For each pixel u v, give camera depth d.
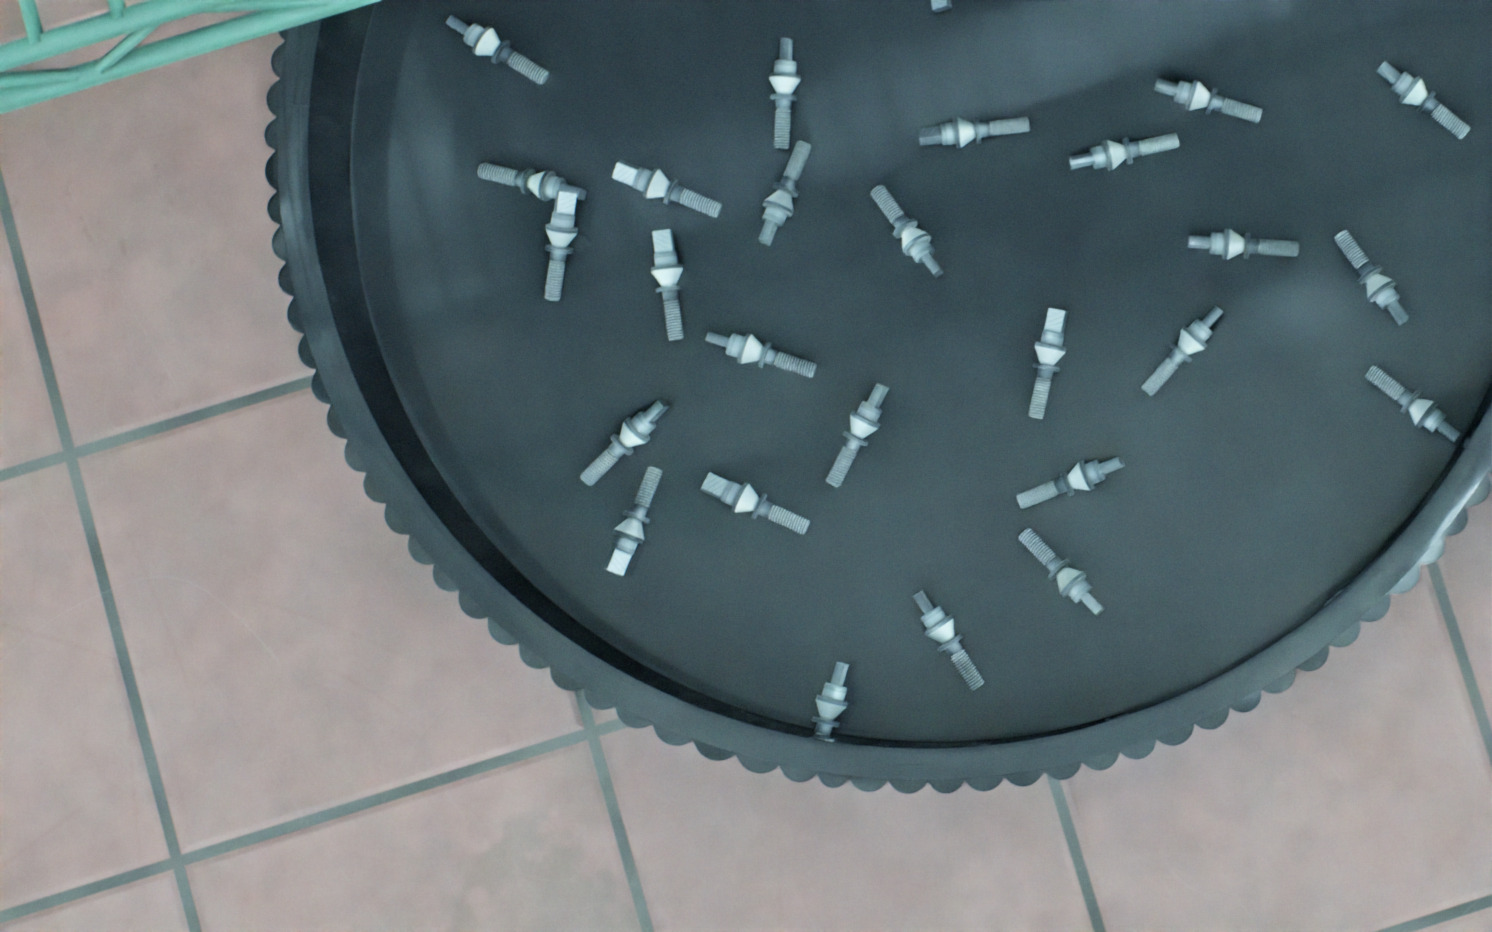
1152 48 0.803
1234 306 0.793
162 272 0.806
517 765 0.788
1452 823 0.787
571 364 0.790
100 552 0.796
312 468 0.799
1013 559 0.784
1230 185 0.798
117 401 0.801
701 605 0.782
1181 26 0.804
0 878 0.784
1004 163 0.798
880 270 0.794
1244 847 0.786
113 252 0.807
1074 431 0.789
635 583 0.783
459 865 0.785
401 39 0.802
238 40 0.602
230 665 0.792
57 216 0.808
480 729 0.790
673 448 0.787
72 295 0.805
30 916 0.782
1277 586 0.783
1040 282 0.794
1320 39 0.803
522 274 0.794
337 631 0.793
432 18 0.803
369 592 0.794
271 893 0.783
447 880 0.784
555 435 0.788
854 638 0.781
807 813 0.787
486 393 0.789
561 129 0.799
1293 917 0.784
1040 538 0.785
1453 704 0.792
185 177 0.810
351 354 0.758
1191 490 0.786
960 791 0.788
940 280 0.794
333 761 0.788
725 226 0.796
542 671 0.792
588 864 0.785
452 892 0.784
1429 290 0.794
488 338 0.791
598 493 0.786
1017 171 0.798
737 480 0.786
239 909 0.783
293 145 0.759
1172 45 0.803
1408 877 0.785
